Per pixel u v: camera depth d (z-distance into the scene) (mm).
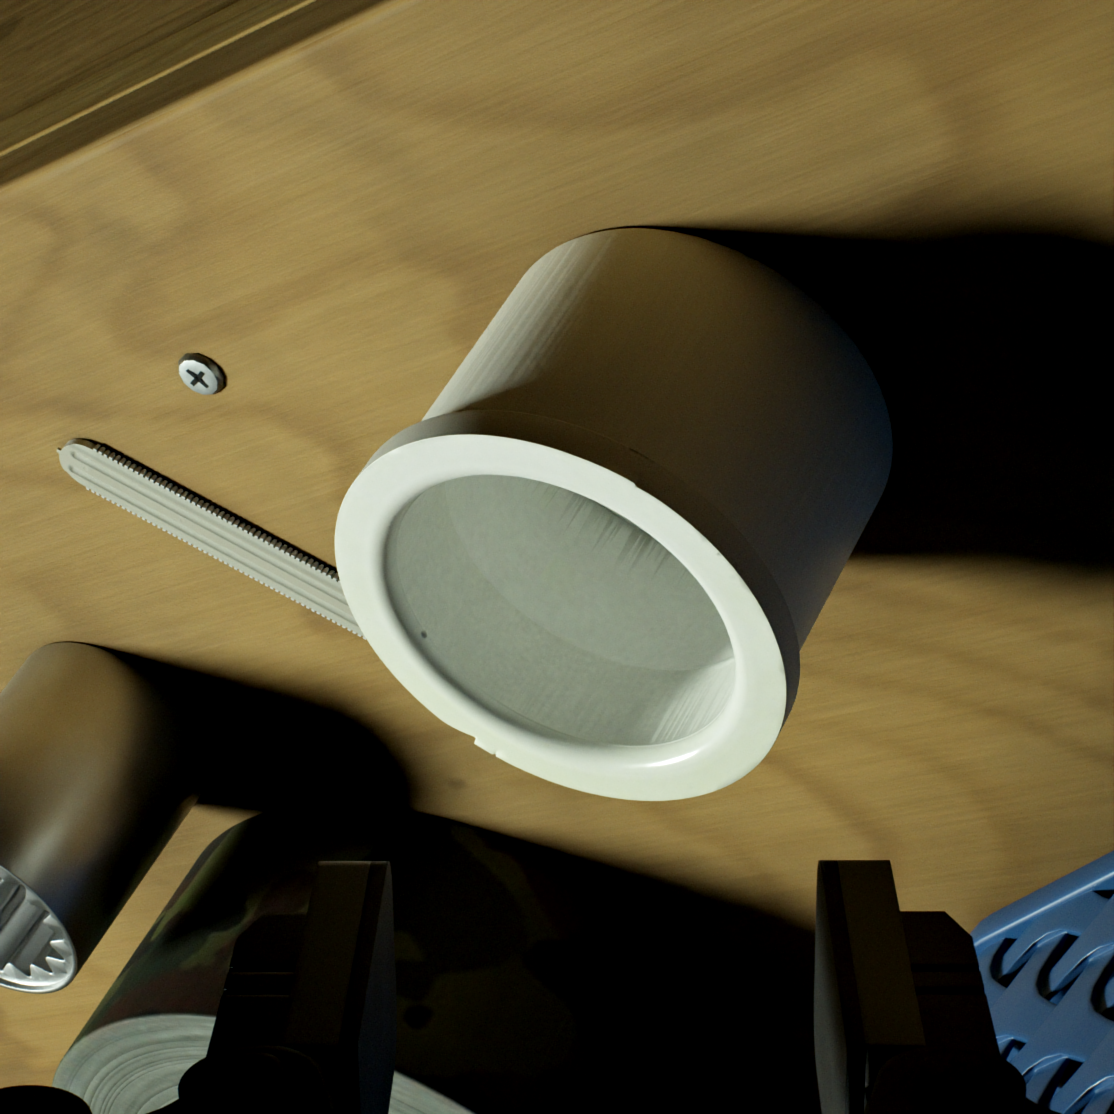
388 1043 269
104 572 487
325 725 490
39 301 445
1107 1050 378
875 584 408
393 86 382
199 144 406
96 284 436
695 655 393
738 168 366
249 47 402
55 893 475
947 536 396
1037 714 412
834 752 438
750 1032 492
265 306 423
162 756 497
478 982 471
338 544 375
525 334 369
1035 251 355
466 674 388
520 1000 470
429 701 390
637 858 478
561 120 374
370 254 406
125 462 463
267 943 263
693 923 484
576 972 477
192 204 415
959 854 441
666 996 482
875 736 431
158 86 419
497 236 393
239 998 254
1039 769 420
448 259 400
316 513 451
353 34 379
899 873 451
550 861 488
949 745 425
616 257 376
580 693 392
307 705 488
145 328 438
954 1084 227
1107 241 349
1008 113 343
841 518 373
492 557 398
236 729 502
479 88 376
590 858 484
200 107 400
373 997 254
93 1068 501
